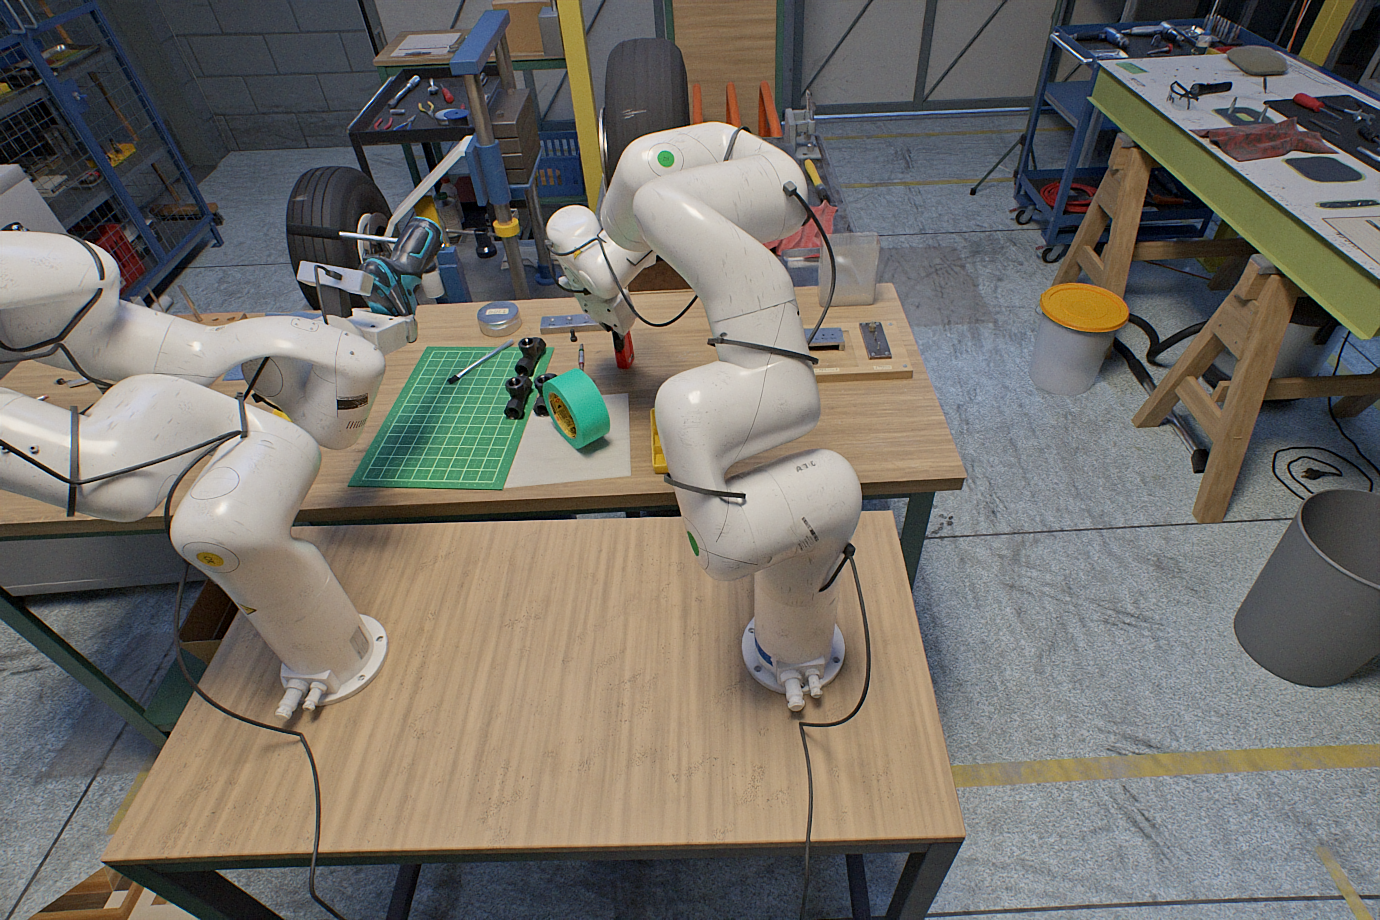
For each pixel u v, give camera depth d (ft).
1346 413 8.157
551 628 3.191
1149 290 10.175
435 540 3.560
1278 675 6.010
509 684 3.005
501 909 4.970
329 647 2.844
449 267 5.406
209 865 2.642
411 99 9.069
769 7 9.439
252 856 2.579
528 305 4.930
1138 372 8.733
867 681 2.417
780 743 2.800
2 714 6.105
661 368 4.399
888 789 2.665
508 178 6.211
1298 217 5.786
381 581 3.392
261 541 2.405
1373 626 5.300
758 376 2.242
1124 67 8.387
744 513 2.268
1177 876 5.008
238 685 3.030
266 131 14.382
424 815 2.641
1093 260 9.082
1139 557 6.930
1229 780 5.451
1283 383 6.987
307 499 3.709
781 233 2.487
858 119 14.918
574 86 7.221
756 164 2.389
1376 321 5.235
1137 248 8.907
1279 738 5.666
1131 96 8.037
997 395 8.664
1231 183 6.583
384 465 3.857
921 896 2.970
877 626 3.156
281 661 3.105
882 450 3.853
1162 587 6.682
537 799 2.672
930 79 14.597
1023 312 9.871
